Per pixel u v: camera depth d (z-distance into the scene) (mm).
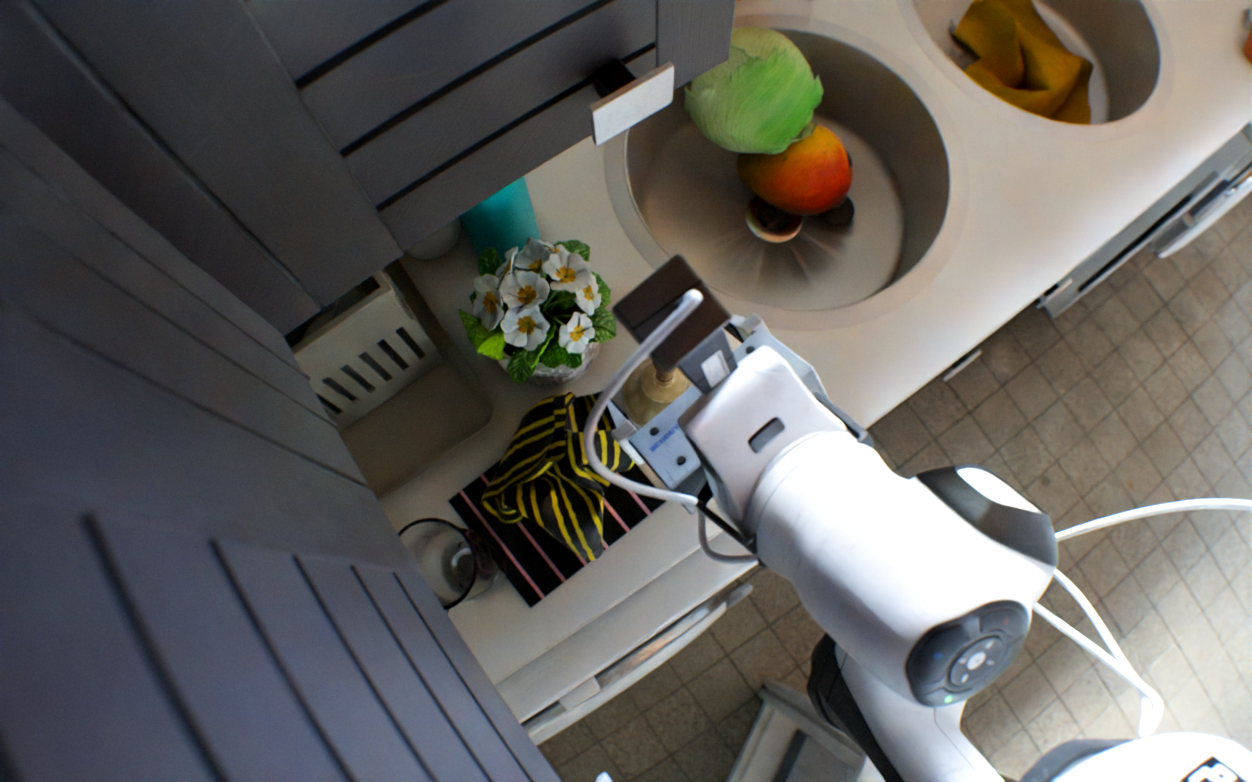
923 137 969
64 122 270
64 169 276
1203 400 1746
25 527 143
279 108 347
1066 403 1759
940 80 949
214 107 320
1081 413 1752
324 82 351
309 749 205
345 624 299
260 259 433
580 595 822
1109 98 1101
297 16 307
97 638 146
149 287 309
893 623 369
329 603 297
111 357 235
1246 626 1614
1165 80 946
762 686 1627
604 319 784
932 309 879
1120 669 385
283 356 481
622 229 912
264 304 471
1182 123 931
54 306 211
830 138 981
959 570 367
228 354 361
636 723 1637
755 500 450
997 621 360
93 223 280
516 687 855
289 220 421
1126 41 1038
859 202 1081
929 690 371
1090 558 1675
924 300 882
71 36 241
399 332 889
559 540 797
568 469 775
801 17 974
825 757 1374
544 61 438
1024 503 456
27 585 133
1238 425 1728
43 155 260
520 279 742
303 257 458
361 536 401
